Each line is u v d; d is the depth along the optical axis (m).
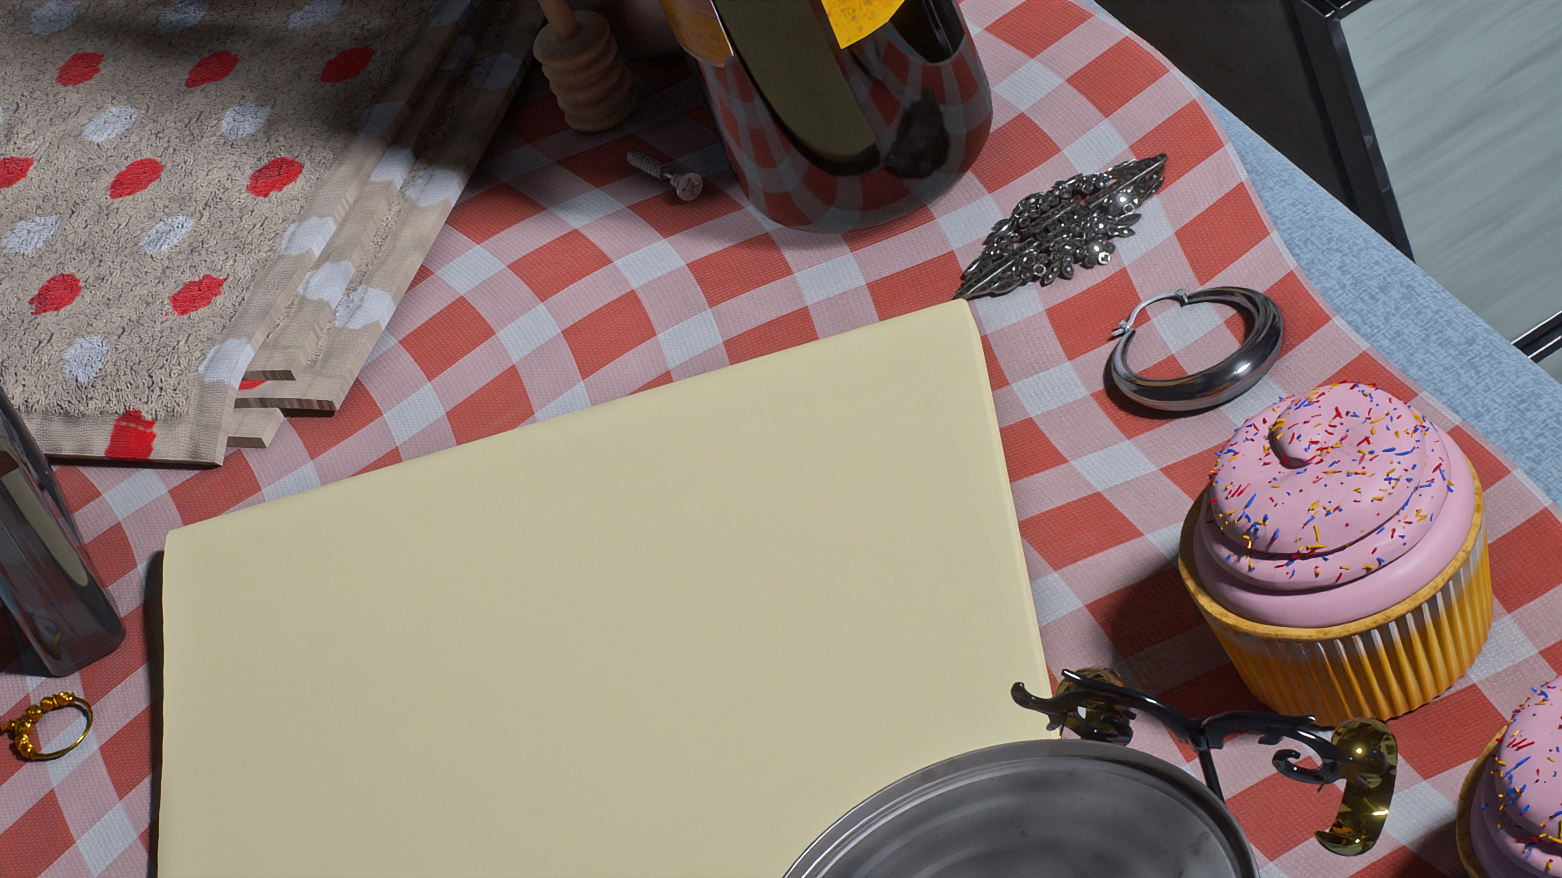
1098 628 0.874
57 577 0.959
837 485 0.923
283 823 0.904
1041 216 0.973
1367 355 0.906
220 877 0.898
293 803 0.907
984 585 0.884
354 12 1.117
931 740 0.856
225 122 1.099
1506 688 0.822
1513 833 0.738
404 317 1.034
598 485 0.949
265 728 0.929
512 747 0.897
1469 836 0.755
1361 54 1.046
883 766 0.855
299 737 0.923
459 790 0.893
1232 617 0.816
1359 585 0.802
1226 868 0.665
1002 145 1.004
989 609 0.879
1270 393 0.908
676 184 1.029
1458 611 0.817
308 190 1.063
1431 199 1.081
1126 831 0.679
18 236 1.091
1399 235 1.082
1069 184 0.981
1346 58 1.044
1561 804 0.727
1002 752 0.697
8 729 0.965
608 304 1.011
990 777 0.697
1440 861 0.795
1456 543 0.807
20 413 1.043
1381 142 1.064
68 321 1.056
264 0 1.136
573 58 1.047
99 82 1.133
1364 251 0.934
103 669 0.974
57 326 1.056
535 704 0.905
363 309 1.031
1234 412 0.908
